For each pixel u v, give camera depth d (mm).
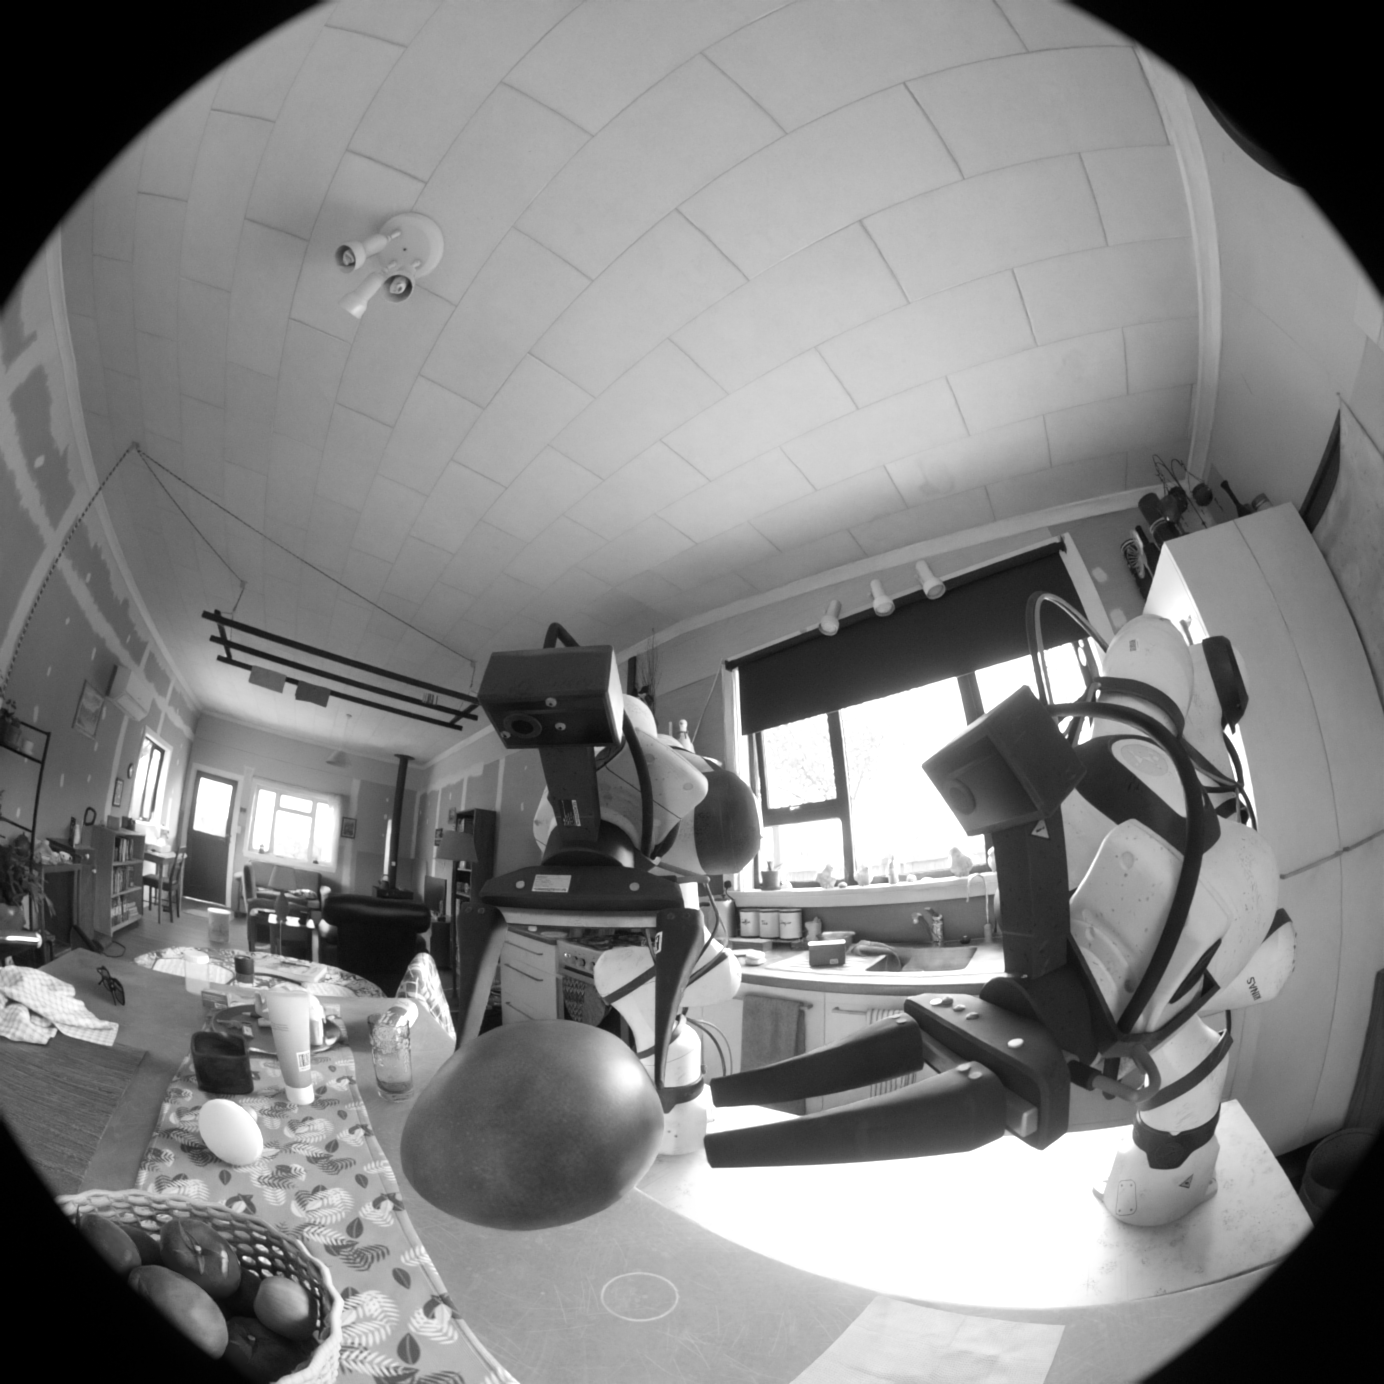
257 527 1606
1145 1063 67
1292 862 364
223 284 411
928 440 1308
